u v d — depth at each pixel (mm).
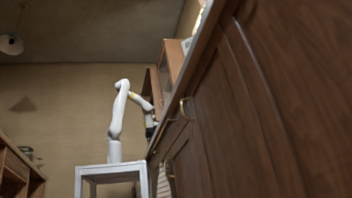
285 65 401
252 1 496
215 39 693
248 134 519
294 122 376
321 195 295
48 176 2507
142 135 2868
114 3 2603
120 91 1810
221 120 676
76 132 2835
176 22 2874
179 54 2230
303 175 342
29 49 3149
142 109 2037
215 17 668
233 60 590
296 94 372
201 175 794
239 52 558
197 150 843
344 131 265
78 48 3199
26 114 2922
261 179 455
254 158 488
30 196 2341
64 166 2588
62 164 2599
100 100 3113
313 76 330
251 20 508
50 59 3354
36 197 2342
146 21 2850
